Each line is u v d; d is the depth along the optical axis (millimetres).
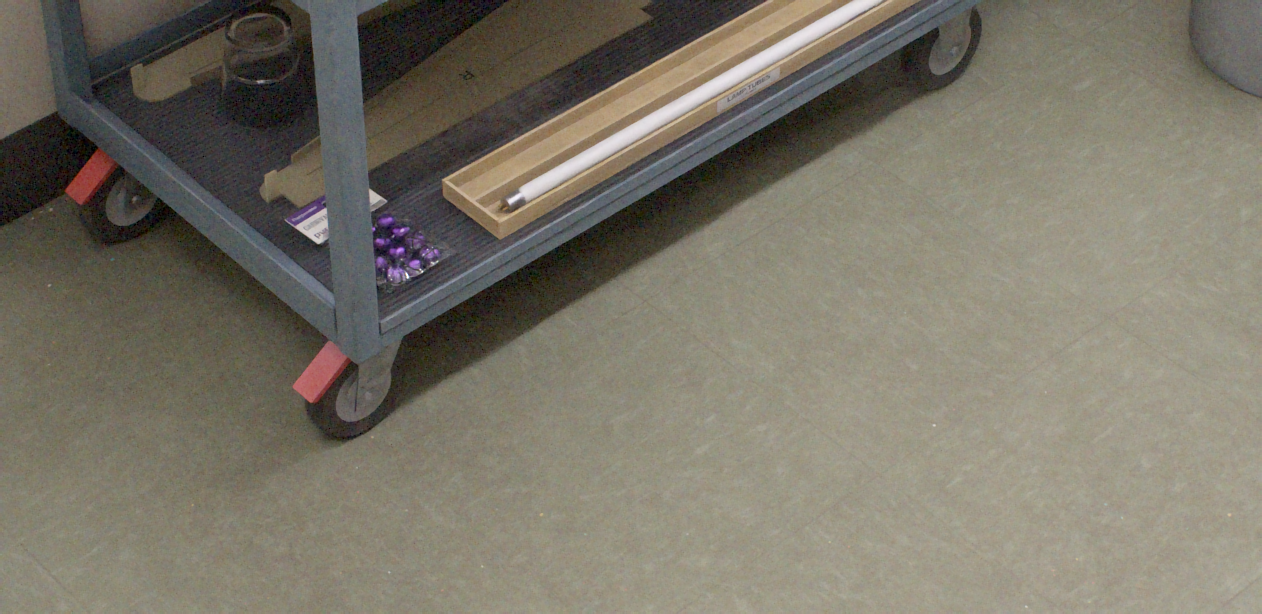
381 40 2773
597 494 2538
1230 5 2913
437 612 2435
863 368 2658
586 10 2803
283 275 2497
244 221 2579
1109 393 2635
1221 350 2678
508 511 2522
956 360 2666
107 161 2715
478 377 2646
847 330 2696
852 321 2705
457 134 2668
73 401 2620
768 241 2788
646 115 2678
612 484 2547
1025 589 2457
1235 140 2907
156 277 2745
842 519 2517
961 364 2662
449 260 2538
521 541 2496
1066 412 2616
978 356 2670
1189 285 2744
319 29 2243
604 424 2602
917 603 2445
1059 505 2530
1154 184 2855
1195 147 2898
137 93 2707
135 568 2469
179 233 2792
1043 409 2619
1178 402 2626
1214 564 2479
